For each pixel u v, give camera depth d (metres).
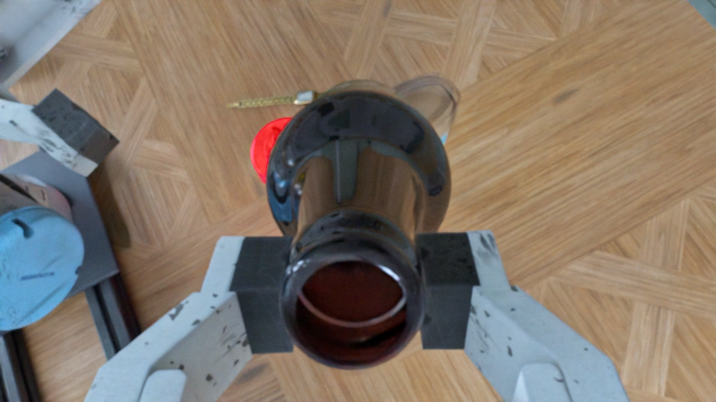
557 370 0.073
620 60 0.573
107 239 0.535
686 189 0.519
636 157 0.535
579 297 0.497
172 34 0.657
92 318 0.547
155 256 0.562
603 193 0.527
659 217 0.513
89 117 0.141
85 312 0.550
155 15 0.671
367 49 0.616
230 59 0.634
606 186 0.529
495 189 0.542
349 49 0.619
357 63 0.611
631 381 0.468
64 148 0.139
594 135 0.548
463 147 0.561
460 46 0.603
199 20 0.660
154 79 0.638
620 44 0.580
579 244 0.513
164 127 0.613
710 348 0.469
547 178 0.539
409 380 0.491
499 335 0.087
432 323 0.095
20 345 0.536
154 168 0.597
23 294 0.358
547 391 0.071
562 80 0.574
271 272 0.094
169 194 0.584
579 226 0.519
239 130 0.600
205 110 0.614
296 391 0.499
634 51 0.575
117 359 0.077
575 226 0.520
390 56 0.609
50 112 0.141
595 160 0.539
